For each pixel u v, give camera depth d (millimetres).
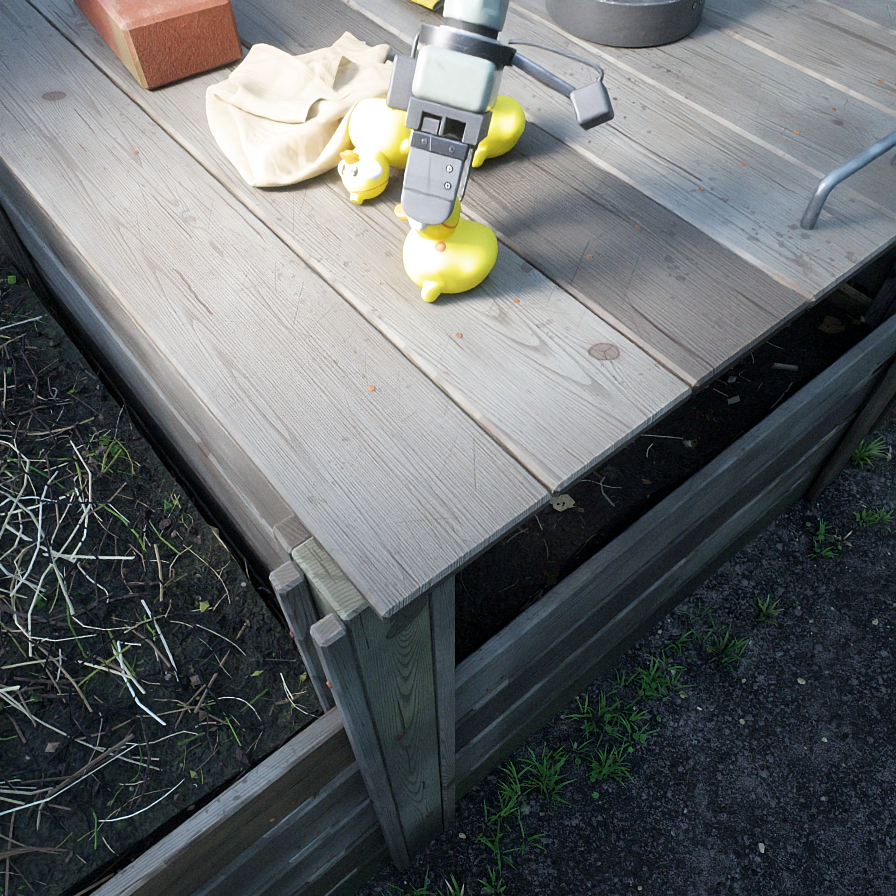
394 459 552
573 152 764
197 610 828
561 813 1307
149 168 749
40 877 677
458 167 564
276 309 639
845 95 822
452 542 514
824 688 1430
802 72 848
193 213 710
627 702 1416
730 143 772
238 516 877
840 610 1520
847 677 1442
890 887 1244
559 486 540
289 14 922
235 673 812
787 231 695
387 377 596
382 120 678
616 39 868
